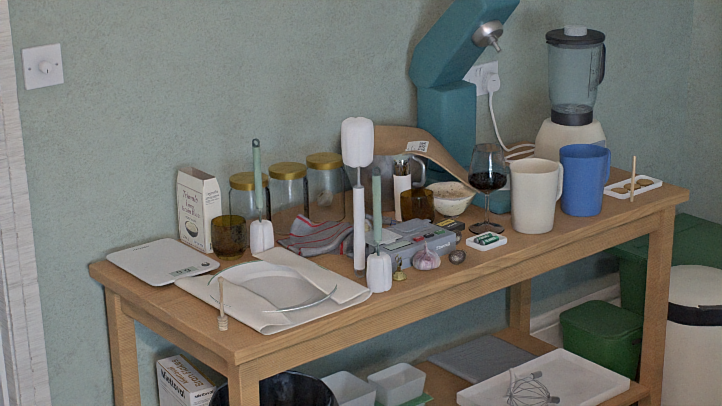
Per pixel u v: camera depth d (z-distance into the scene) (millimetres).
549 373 3466
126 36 2753
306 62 3086
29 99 2645
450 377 3459
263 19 2973
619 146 3960
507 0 3035
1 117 2604
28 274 2728
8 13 2550
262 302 2544
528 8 3538
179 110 2888
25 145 2666
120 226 2866
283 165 2951
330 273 2676
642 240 3959
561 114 3262
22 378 2792
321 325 2518
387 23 3221
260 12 2962
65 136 2720
